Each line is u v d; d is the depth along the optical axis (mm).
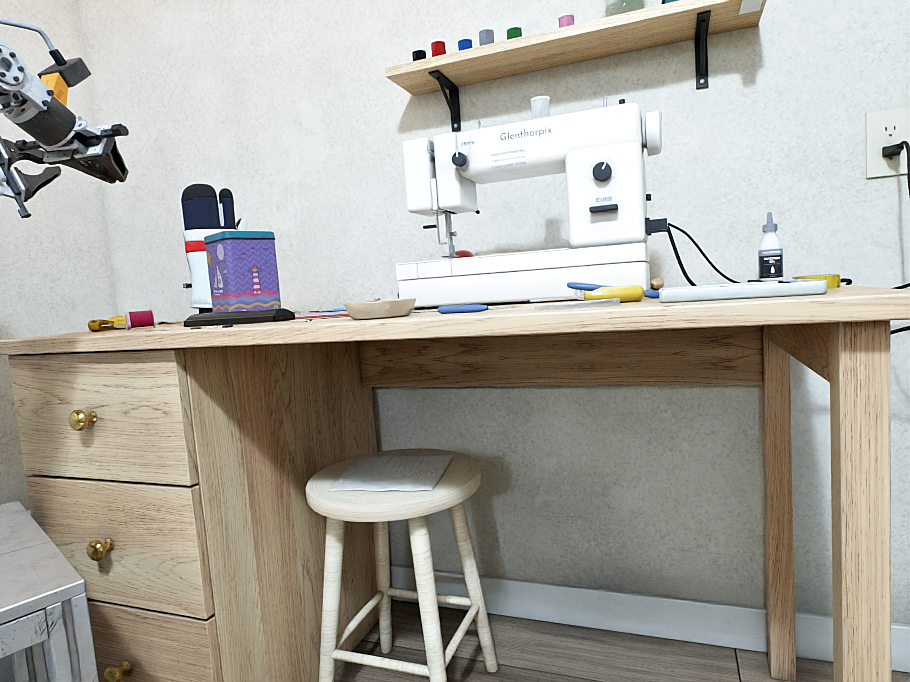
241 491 957
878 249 1023
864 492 560
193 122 1520
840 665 594
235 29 1442
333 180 1393
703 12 974
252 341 762
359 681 1159
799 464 1106
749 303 550
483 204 1268
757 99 1063
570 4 1158
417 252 1336
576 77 1170
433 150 960
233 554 935
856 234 1032
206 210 1266
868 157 1008
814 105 1033
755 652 1159
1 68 634
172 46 1516
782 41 1039
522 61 1136
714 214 1109
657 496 1207
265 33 1413
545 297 876
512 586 1334
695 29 1040
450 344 1247
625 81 1138
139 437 885
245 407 973
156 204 1596
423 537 943
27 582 675
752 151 1075
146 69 1555
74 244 1578
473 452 1344
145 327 1084
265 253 1072
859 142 1016
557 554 1299
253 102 1448
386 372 1310
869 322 543
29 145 765
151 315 1036
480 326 648
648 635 1235
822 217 1048
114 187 1644
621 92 1143
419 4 1268
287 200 1445
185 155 1542
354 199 1379
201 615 881
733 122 1081
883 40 987
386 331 690
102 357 894
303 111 1400
